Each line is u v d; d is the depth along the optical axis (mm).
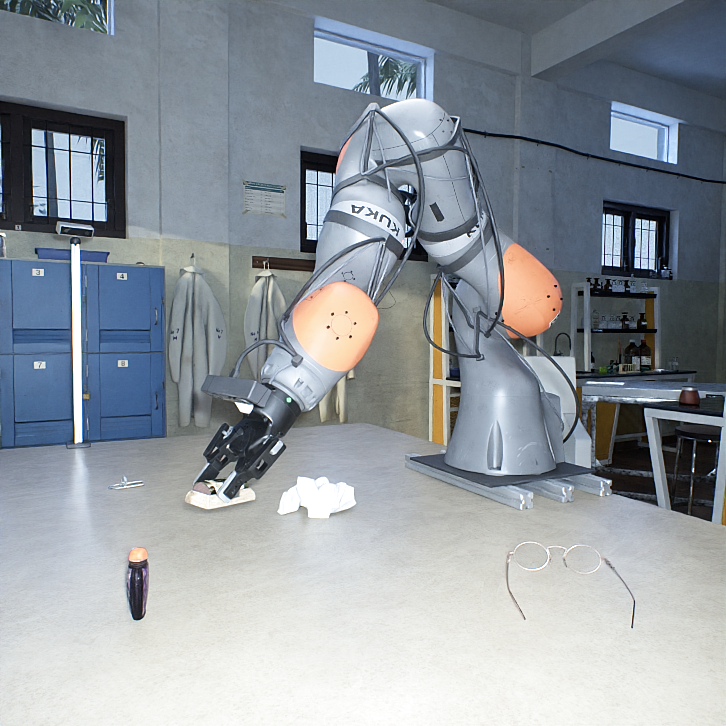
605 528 1018
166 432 3418
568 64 4869
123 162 3723
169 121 3691
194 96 3758
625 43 4510
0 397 3000
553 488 1187
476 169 1044
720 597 754
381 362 4575
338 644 635
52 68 3427
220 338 3825
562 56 4808
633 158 5879
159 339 3360
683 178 6273
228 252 3904
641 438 5952
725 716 520
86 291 3170
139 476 1357
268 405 854
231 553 892
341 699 540
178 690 552
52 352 3104
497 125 5030
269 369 885
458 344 1344
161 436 3390
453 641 643
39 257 3155
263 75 4031
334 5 4196
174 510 1103
